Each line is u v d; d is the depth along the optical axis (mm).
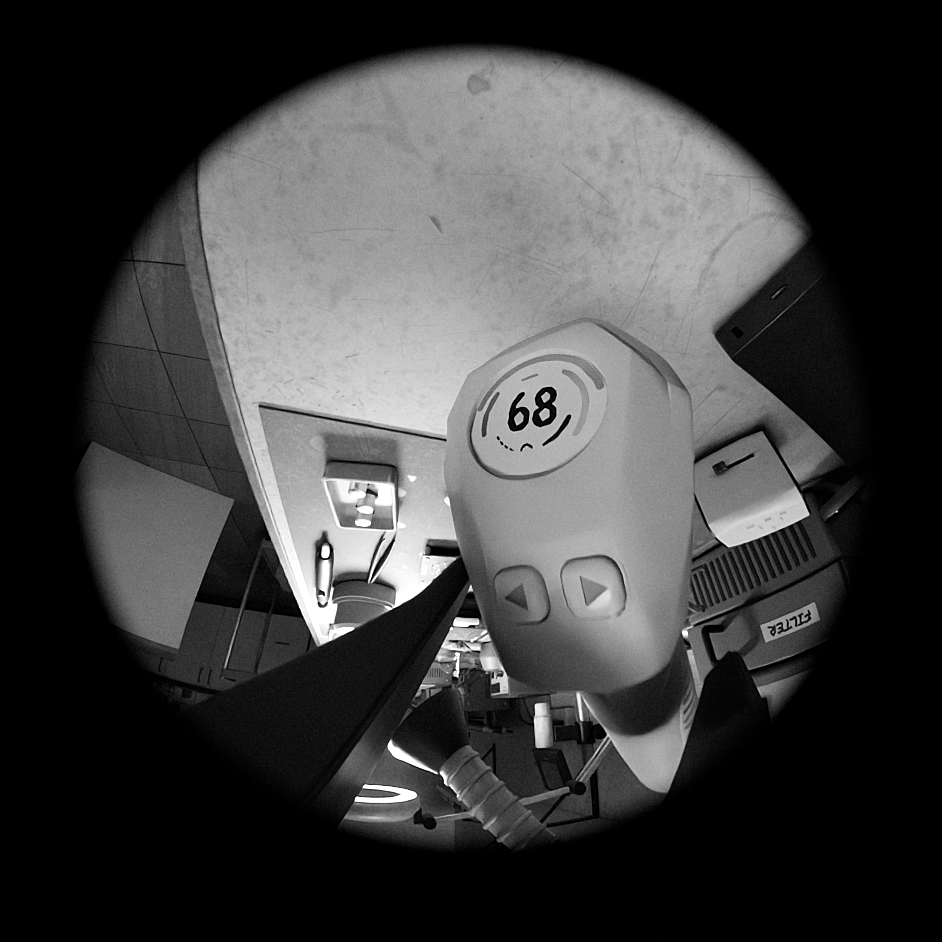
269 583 2822
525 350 86
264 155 109
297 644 3117
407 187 122
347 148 111
